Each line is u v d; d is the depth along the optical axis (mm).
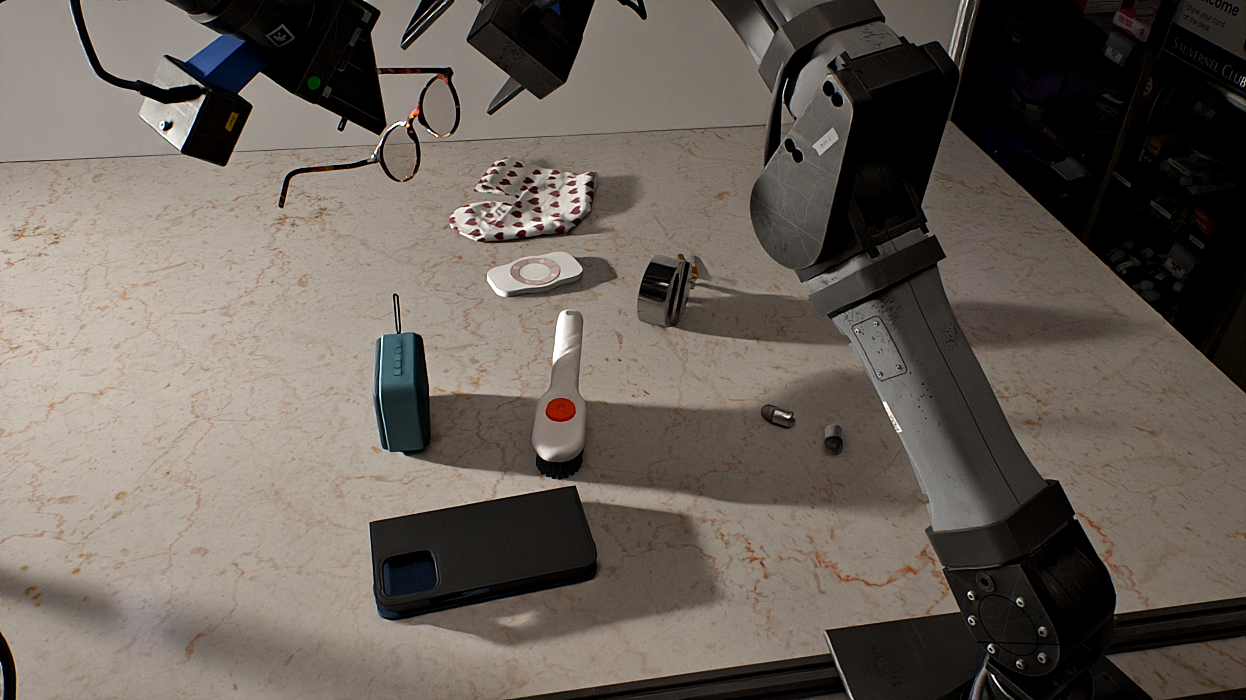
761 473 835
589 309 1029
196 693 652
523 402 903
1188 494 829
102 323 986
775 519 792
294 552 751
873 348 554
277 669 668
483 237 1128
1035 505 536
